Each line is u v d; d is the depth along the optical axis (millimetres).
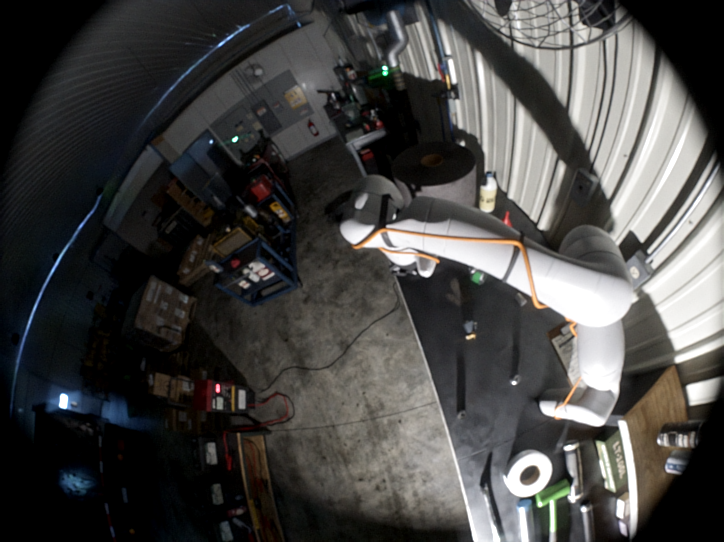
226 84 2964
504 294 725
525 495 307
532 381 533
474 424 549
